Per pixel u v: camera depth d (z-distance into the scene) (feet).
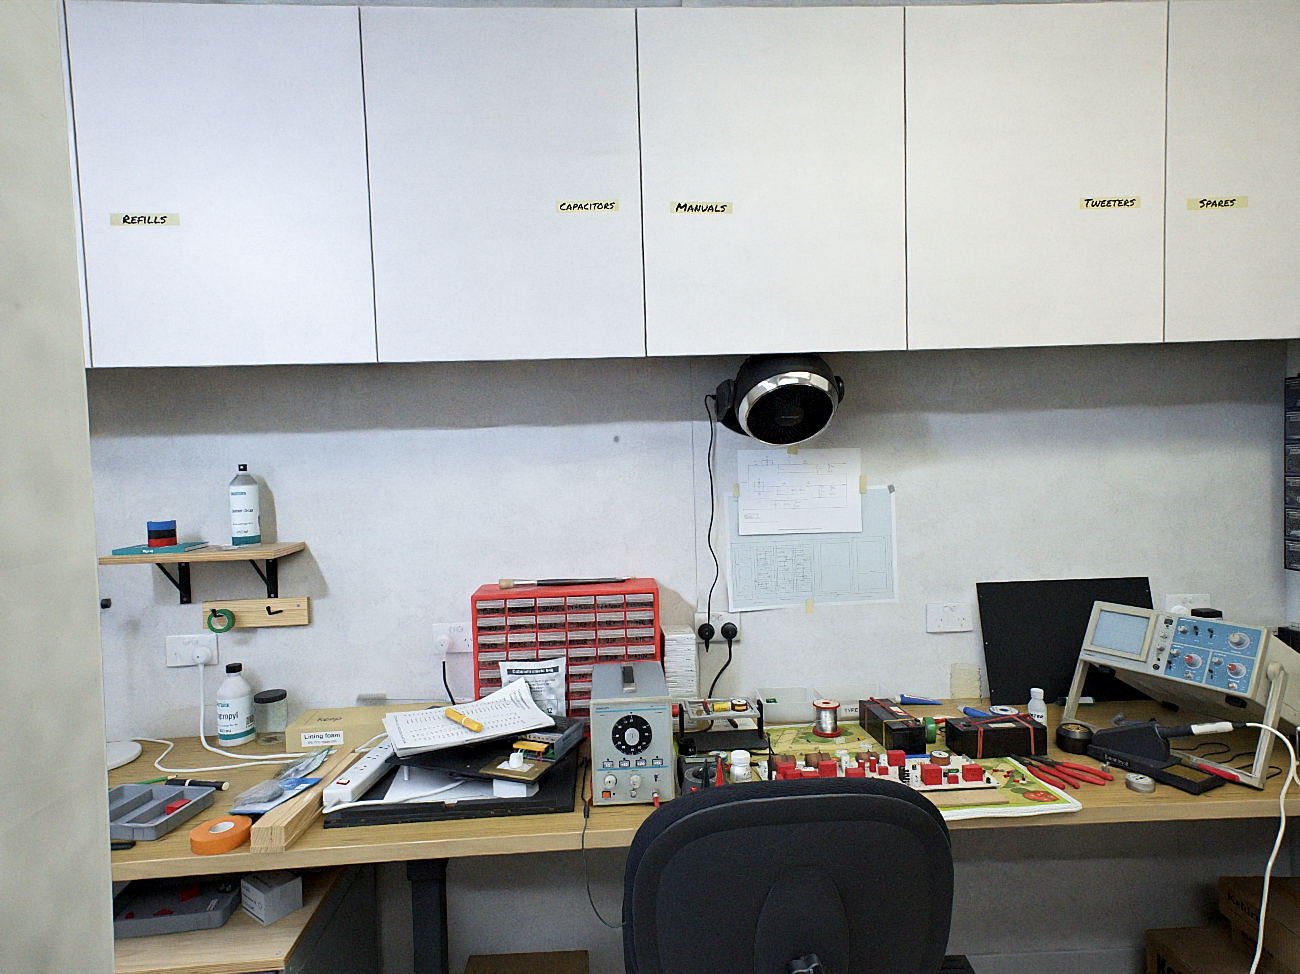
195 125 4.862
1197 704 5.421
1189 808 4.362
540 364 5.929
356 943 5.391
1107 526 6.220
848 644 6.144
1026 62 5.127
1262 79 5.215
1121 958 6.319
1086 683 6.065
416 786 4.719
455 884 6.046
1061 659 6.090
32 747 0.971
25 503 0.970
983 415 6.132
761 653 6.108
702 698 6.097
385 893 6.020
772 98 5.041
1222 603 6.294
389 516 5.912
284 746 5.605
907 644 6.169
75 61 4.812
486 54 4.939
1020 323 5.192
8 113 0.970
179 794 4.705
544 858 6.077
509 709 5.162
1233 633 4.712
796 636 6.118
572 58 4.969
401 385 5.879
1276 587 6.313
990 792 4.458
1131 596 6.208
